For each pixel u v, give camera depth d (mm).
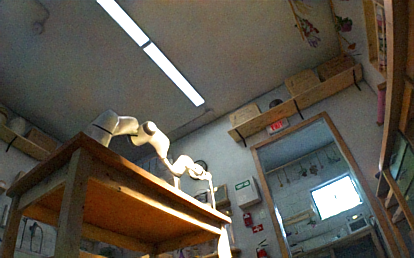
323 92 2953
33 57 2574
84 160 844
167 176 3834
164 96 3420
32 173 942
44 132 3518
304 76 3057
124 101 3370
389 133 1168
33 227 2614
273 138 3155
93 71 2915
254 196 2759
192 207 1388
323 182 4673
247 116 3227
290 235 4475
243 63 3191
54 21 2319
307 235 4299
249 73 3331
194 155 3764
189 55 2984
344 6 2297
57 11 2244
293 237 4422
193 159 3732
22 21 2208
